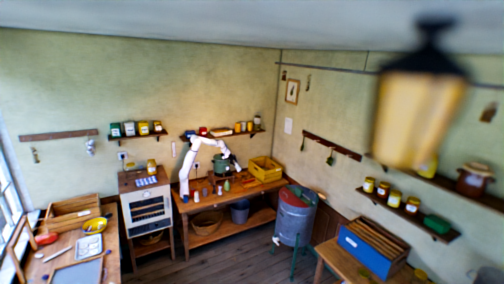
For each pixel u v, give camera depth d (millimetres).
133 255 2525
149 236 2824
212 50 2601
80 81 2114
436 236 1567
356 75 2144
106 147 2403
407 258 1958
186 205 2560
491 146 1418
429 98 416
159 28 1050
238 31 957
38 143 2115
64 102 2108
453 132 1572
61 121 2144
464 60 1474
